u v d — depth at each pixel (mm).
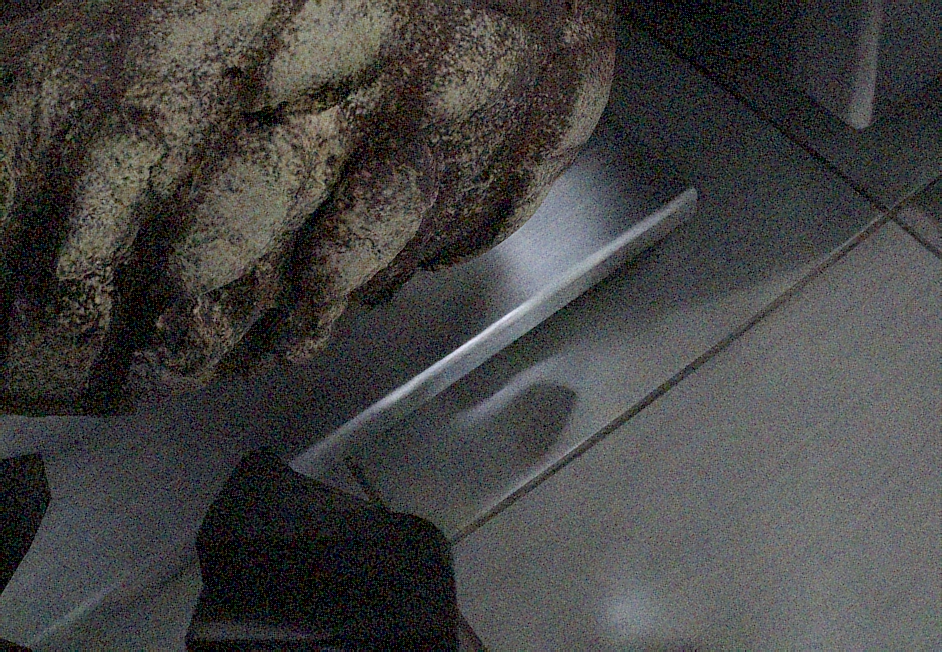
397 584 111
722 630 270
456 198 206
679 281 336
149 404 194
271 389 319
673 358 320
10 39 158
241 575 111
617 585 284
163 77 159
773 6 280
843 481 285
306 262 188
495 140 200
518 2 190
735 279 332
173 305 180
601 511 297
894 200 335
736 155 360
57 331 164
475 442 319
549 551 294
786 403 303
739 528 285
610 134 348
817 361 309
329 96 172
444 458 318
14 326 165
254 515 114
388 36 172
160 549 295
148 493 307
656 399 314
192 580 312
